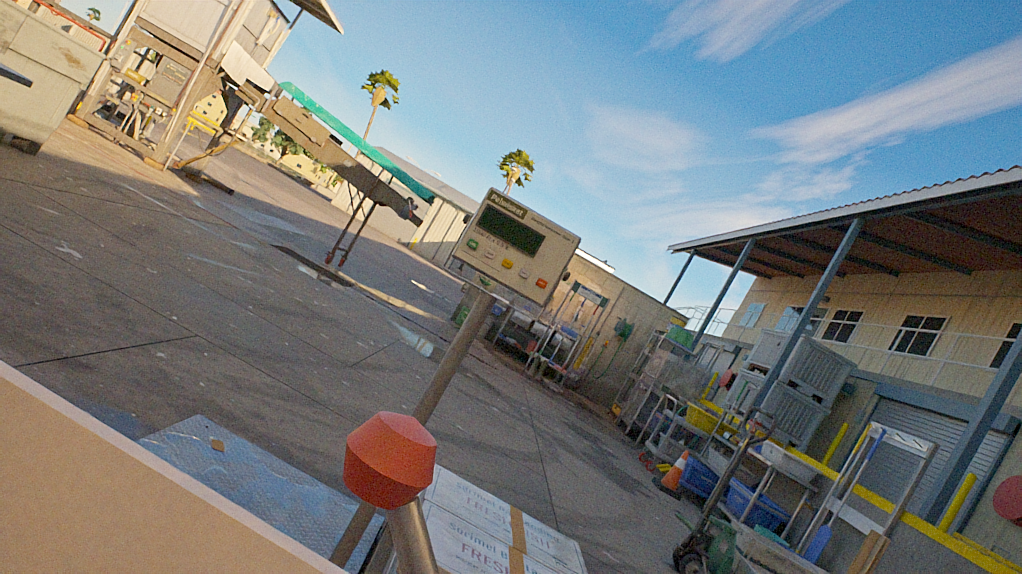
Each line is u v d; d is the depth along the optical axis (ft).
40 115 18.434
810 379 40.792
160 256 15.847
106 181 21.635
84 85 19.233
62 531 0.328
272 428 9.579
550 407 27.949
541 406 26.767
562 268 4.974
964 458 23.269
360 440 0.799
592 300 35.788
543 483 15.074
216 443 7.505
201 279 15.885
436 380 5.000
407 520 0.816
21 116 17.857
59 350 8.262
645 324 41.989
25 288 9.546
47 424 0.328
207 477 6.702
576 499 15.324
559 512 13.526
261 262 23.052
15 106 17.505
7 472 0.328
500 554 5.804
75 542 0.329
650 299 41.986
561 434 22.885
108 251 13.788
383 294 34.469
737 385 46.118
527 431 20.015
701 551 13.792
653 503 19.999
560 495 14.877
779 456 20.302
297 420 10.428
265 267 22.513
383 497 0.790
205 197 32.516
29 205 13.855
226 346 12.034
